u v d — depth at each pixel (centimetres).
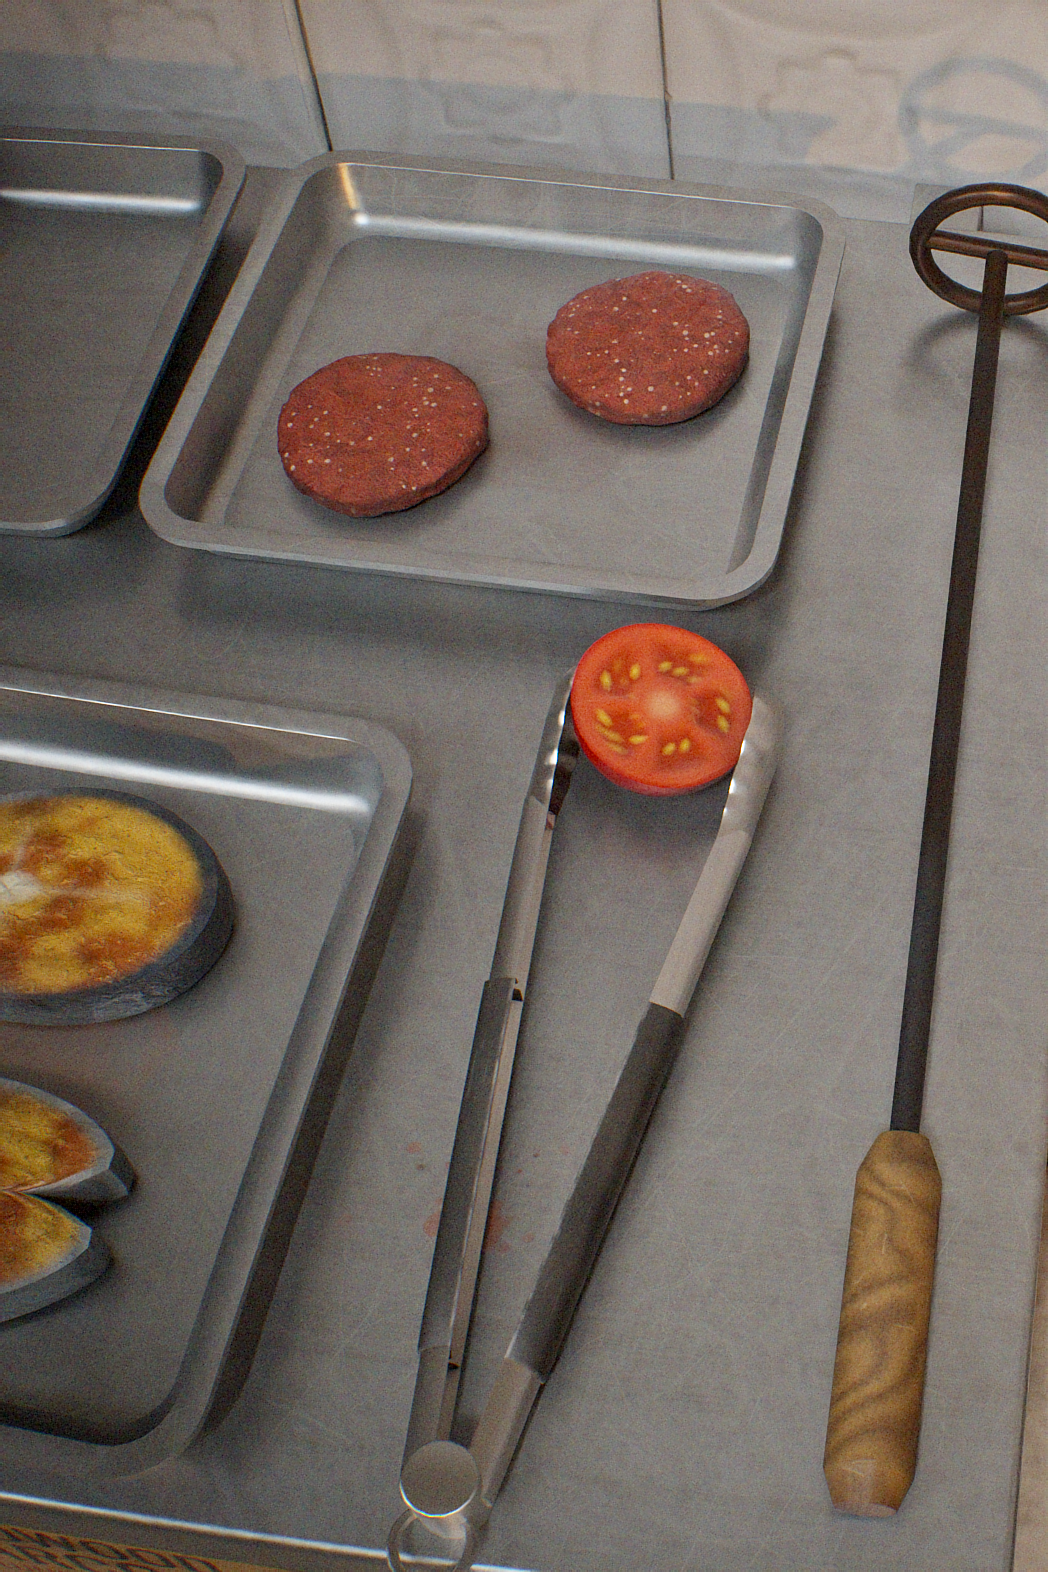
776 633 75.3
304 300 83.4
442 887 68.4
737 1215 62.4
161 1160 61.9
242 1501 56.3
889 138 89.5
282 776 69.6
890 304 85.6
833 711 73.5
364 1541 56.0
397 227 86.2
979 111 87.9
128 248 84.9
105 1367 58.1
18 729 69.7
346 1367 58.8
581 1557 56.2
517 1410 56.6
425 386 79.1
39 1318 58.7
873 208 92.9
